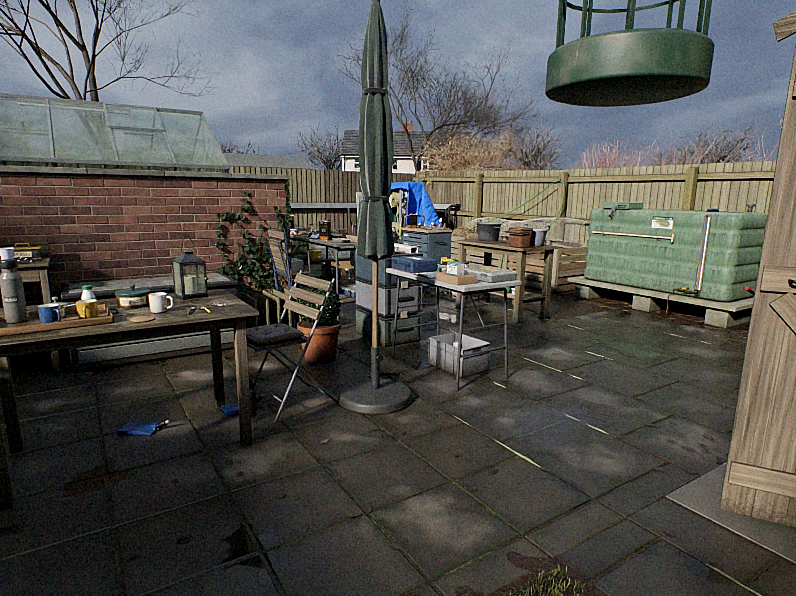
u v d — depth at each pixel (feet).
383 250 9.830
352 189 35.093
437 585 5.712
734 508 6.971
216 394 10.222
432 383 11.824
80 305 7.317
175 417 9.874
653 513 7.058
